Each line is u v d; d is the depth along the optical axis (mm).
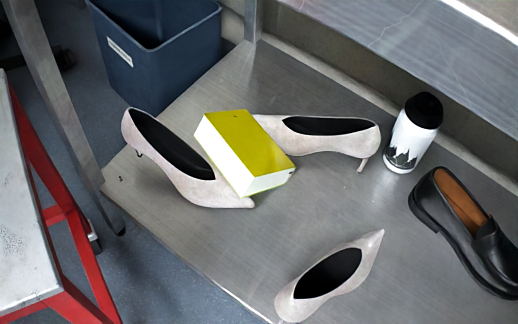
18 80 1241
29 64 547
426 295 736
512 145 821
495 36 130
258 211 811
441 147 904
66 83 1240
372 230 800
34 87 1228
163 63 944
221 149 788
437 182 813
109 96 1219
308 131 899
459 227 735
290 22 997
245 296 728
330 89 970
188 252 764
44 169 689
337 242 786
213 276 743
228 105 934
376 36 163
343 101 954
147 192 820
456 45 143
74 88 1231
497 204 837
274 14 1011
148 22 1199
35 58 529
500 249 708
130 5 1108
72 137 678
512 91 139
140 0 1122
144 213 798
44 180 709
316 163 870
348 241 748
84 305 468
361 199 833
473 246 724
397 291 740
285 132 842
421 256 775
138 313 915
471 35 136
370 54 915
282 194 832
